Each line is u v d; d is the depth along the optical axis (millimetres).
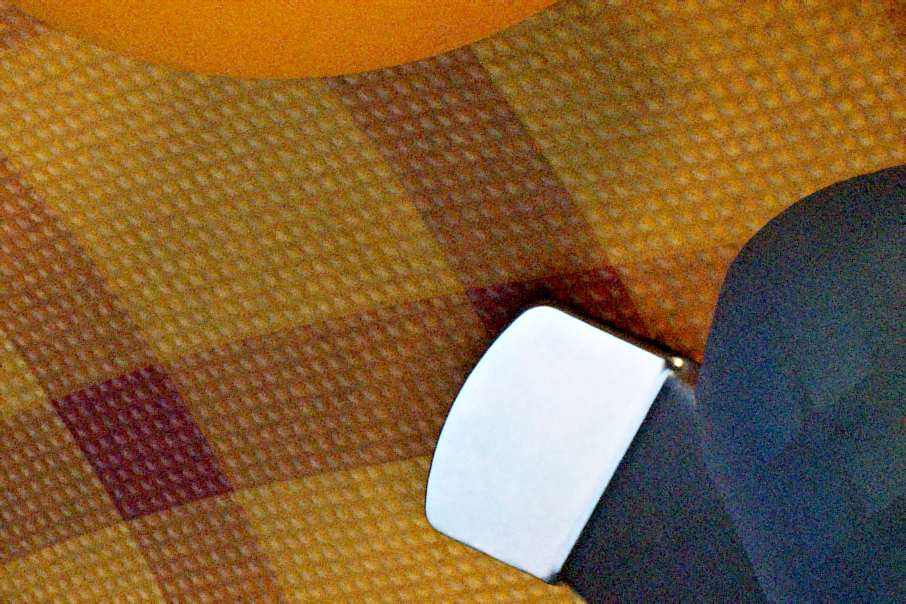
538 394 161
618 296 160
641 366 158
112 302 176
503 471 165
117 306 176
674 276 158
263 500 178
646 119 152
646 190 156
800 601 102
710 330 110
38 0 114
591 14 150
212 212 169
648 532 162
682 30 148
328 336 170
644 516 162
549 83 153
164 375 177
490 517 167
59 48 167
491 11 115
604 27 150
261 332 172
